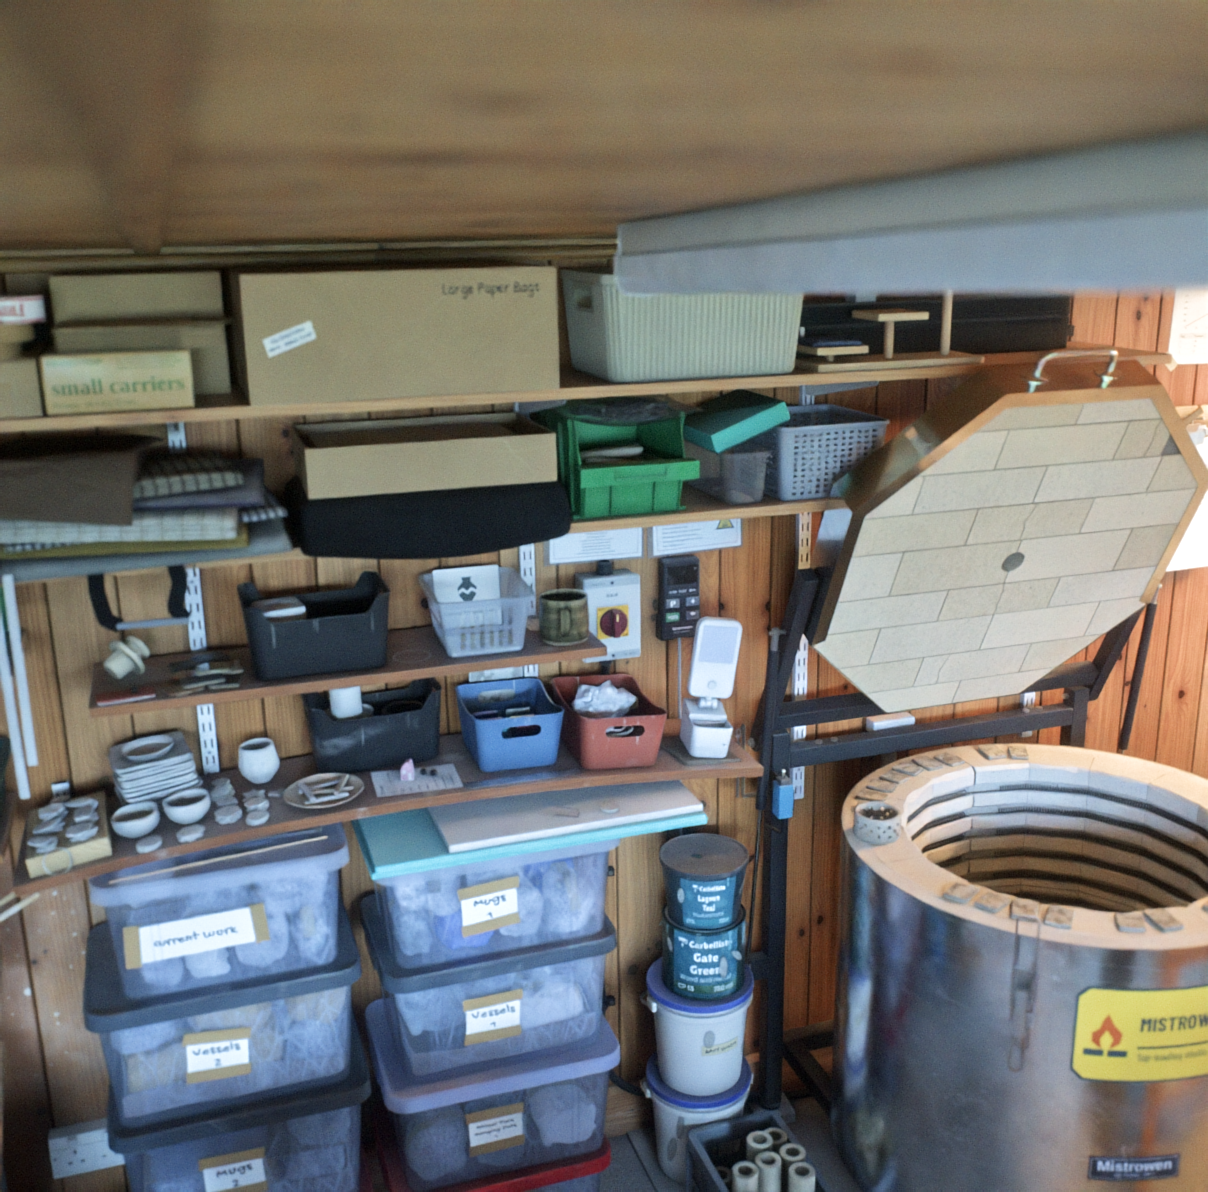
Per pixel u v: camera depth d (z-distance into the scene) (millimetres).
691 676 2498
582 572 2573
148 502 1954
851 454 2540
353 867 2577
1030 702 2989
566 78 508
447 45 430
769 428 2345
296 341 2002
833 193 1206
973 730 2871
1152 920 2119
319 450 2059
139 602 2318
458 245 2292
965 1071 2208
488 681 2552
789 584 2728
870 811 2460
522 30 409
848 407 2668
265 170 852
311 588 2410
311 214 1356
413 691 2499
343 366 2035
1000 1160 2213
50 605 2271
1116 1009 2080
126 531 1930
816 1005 3035
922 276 1074
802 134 737
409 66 469
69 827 2166
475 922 2330
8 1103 2475
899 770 2693
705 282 1498
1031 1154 2185
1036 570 2557
